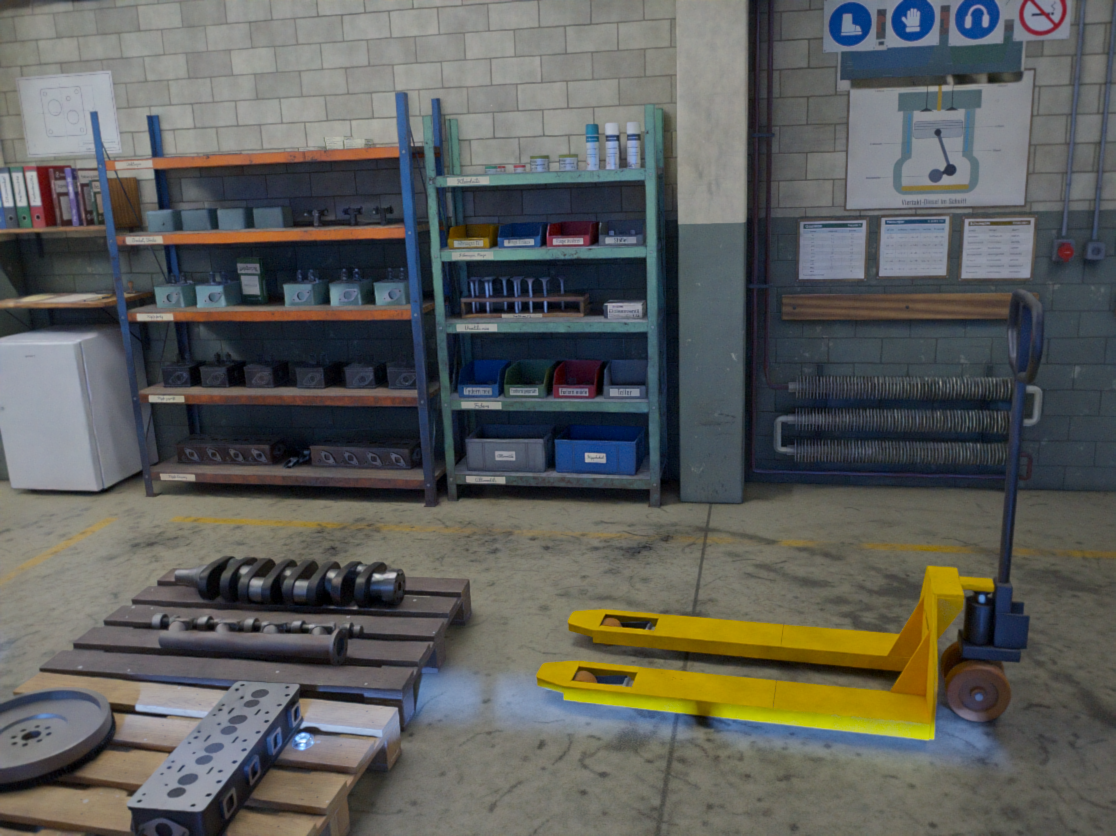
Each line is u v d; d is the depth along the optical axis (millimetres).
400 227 4530
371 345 5270
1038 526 4300
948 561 3974
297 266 5239
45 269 5552
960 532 4270
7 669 3382
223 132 5129
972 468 4800
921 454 4721
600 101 4708
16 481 5268
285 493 5153
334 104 4972
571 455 4813
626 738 2844
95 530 4712
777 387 4794
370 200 5064
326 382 4986
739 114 4267
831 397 4850
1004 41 4291
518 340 5098
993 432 4633
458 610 3572
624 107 4693
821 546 4180
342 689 2916
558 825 2479
